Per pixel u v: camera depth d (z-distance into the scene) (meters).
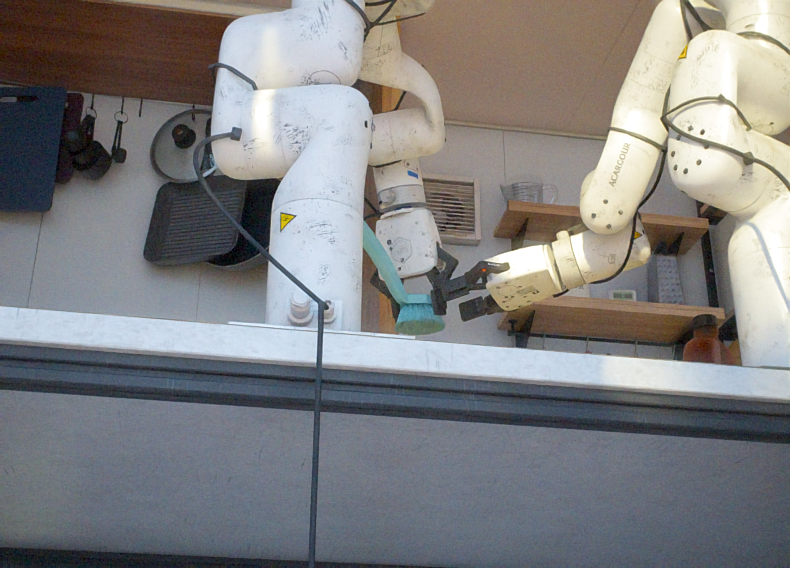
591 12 2.608
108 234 2.718
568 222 2.824
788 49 1.245
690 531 1.535
